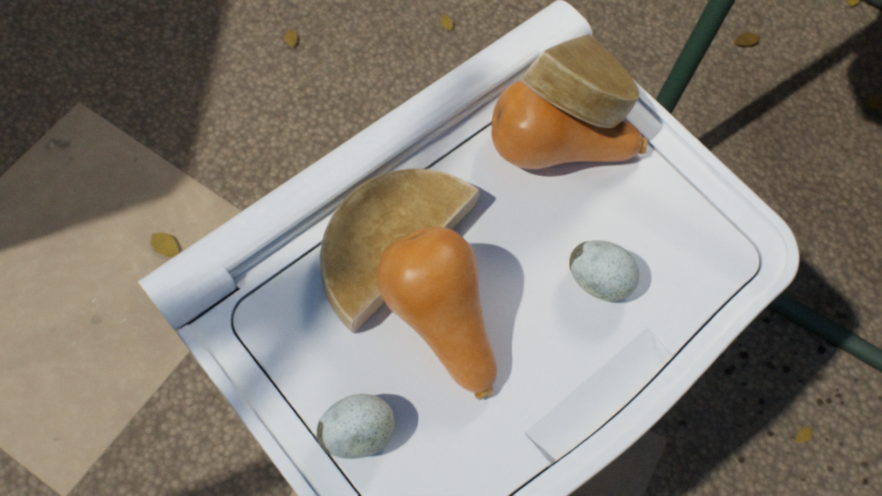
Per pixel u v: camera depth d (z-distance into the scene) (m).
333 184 0.644
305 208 0.635
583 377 0.611
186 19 1.404
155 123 1.323
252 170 1.299
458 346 0.569
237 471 1.121
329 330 0.616
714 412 1.182
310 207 0.636
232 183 1.288
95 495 1.101
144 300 1.208
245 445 1.135
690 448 1.161
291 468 0.573
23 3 1.401
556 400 0.604
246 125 1.329
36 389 1.151
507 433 0.593
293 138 1.324
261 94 1.353
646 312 0.633
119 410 1.145
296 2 1.428
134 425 1.139
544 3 1.451
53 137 1.304
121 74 1.356
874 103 1.395
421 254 0.552
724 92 1.396
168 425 1.141
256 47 1.388
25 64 1.355
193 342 0.604
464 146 0.682
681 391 0.607
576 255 0.616
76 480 1.107
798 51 1.436
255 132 1.325
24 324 1.186
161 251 1.232
